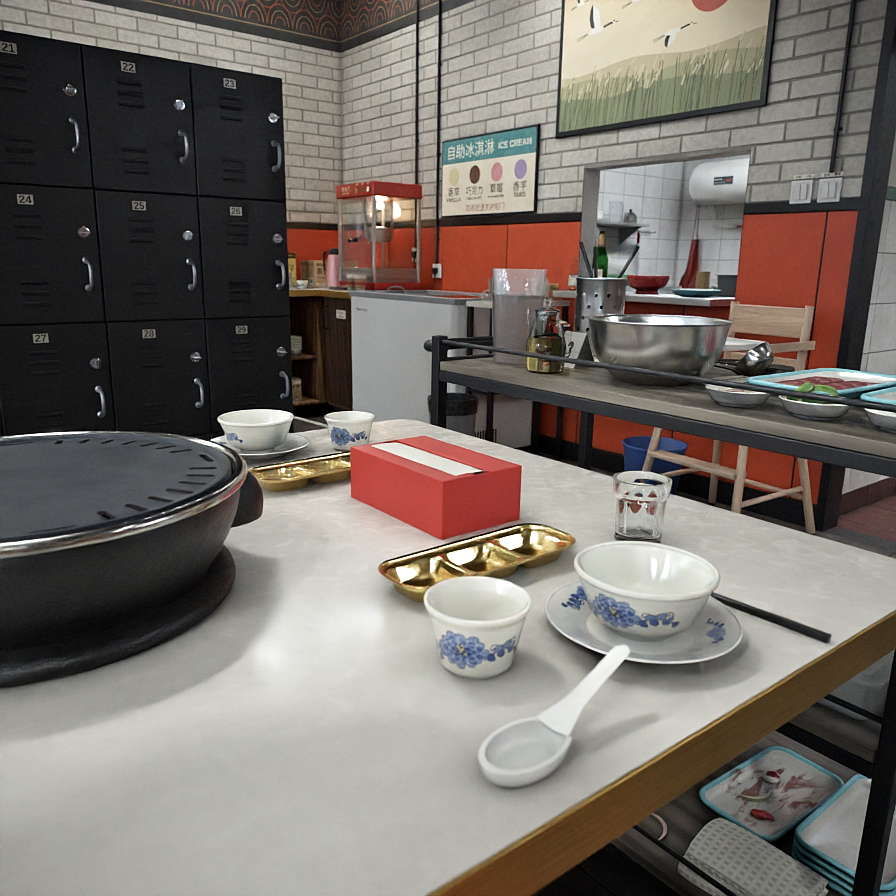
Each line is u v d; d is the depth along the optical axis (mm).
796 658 575
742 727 518
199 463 690
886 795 849
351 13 5173
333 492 966
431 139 4687
